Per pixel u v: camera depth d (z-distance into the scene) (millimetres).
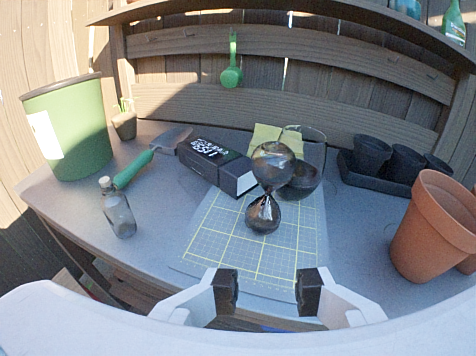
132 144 526
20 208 574
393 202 357
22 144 549
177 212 320
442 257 150
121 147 510
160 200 341
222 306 76
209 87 586
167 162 449
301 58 462
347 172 391
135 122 538
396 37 361
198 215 312
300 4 336
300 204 343
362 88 488
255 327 648
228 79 499
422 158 356
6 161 483
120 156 468
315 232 290
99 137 388
